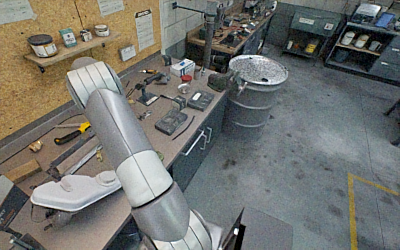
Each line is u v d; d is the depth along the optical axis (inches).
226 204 73.09
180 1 80.12
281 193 77.92
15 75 39.02
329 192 79.78
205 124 62.70
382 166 91.53
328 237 67.33
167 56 72.56
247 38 100.33
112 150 15.07
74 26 45.47
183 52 98.45
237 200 74.51
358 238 67.80
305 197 77.43
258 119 86.31
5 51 36.27
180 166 55.74
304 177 84.09
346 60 165.17
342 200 77.64
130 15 58.56
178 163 52.98
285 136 101.18
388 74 144.46
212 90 64.07
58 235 31.33
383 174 88.25
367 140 103.57
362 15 135.20
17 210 33.07
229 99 84.38
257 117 85.15
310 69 158.48
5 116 40.17
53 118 49.81
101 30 47.24
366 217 73.37
